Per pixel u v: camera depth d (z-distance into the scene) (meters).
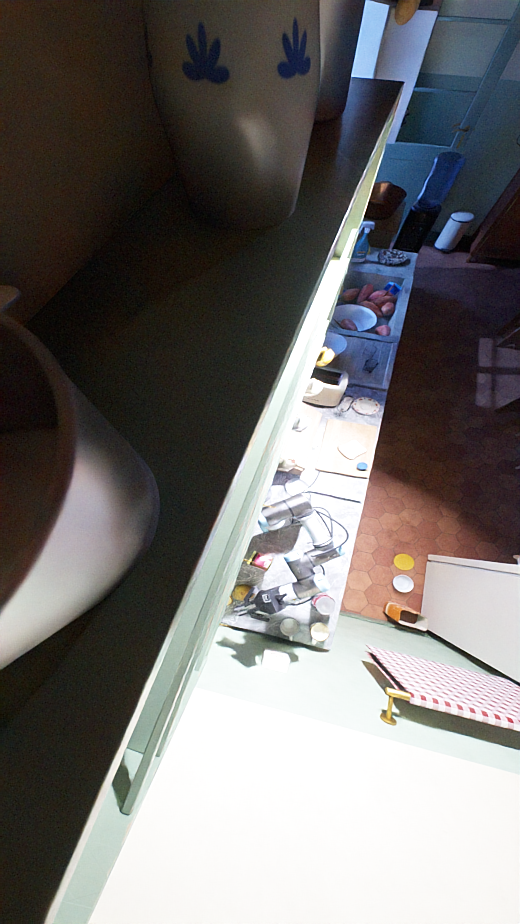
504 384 2.611
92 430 0.080
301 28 0.164
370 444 1.388
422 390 2.577
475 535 2.052
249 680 0.752
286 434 0.707
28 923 0.097
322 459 1.354
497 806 0.509
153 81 0.187
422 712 0.785
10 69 0.161
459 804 0.495
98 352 0.201
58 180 0.204
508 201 2.736
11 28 0.156
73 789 0.110
